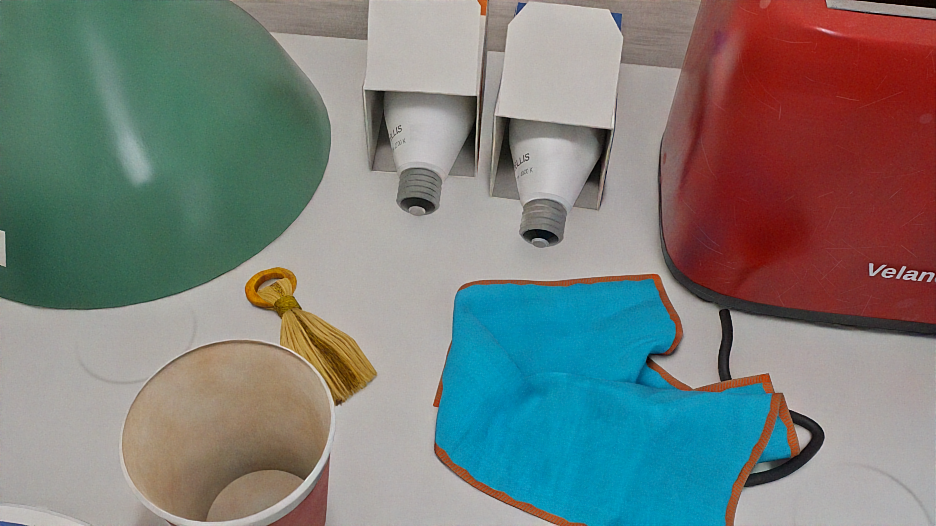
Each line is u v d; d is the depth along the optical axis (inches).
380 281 20.49
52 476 17.26
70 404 18.29
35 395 18.41
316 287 20.35
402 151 21.33
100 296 19.65
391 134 21.74
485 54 23.27
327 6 26.51
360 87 24.84
